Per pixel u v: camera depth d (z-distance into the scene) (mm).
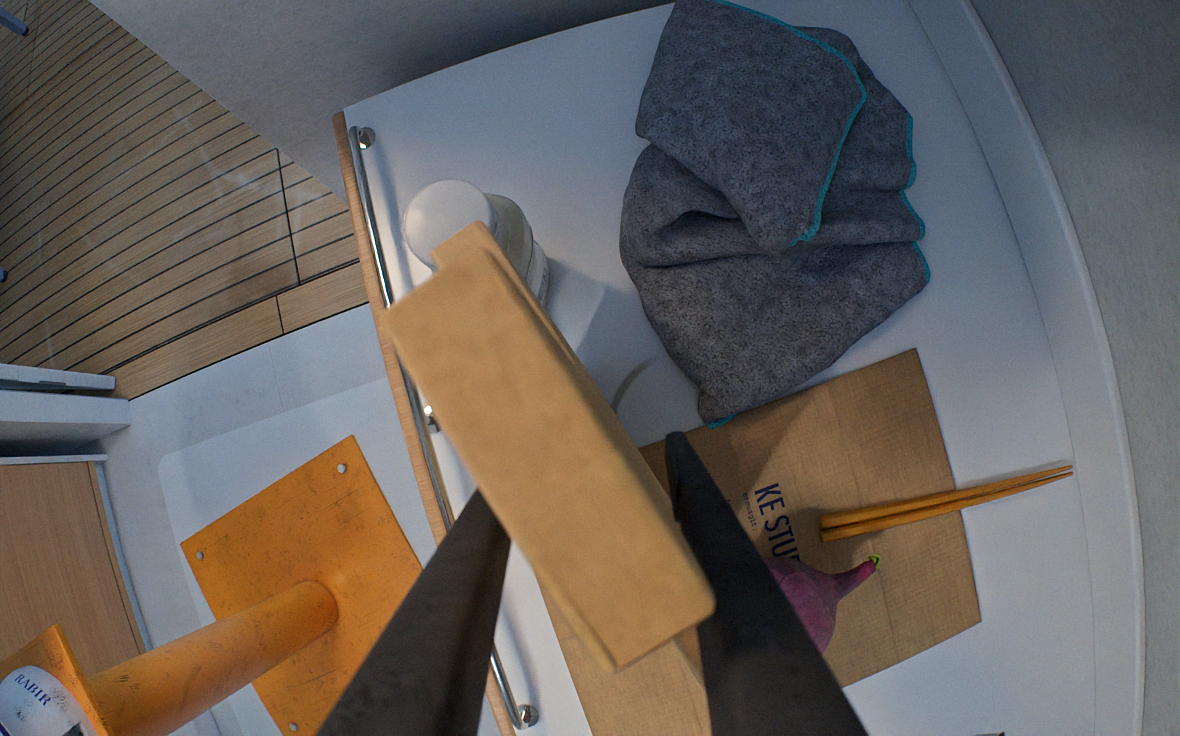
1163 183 257
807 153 394
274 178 1396
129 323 1411
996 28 364
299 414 1357
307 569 1325
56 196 1464
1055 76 323
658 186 429
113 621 1226
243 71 428
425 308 87
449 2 442
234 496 1360
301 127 541
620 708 434
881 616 423
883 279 422
